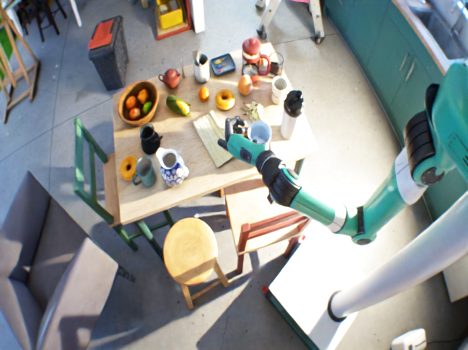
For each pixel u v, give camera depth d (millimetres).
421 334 1421
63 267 1309
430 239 616
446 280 1700
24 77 2613
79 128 1298
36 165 2123
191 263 1408
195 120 1378
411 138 536
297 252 1585
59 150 2183
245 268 1849
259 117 1365
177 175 1170
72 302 1104
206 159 1296
